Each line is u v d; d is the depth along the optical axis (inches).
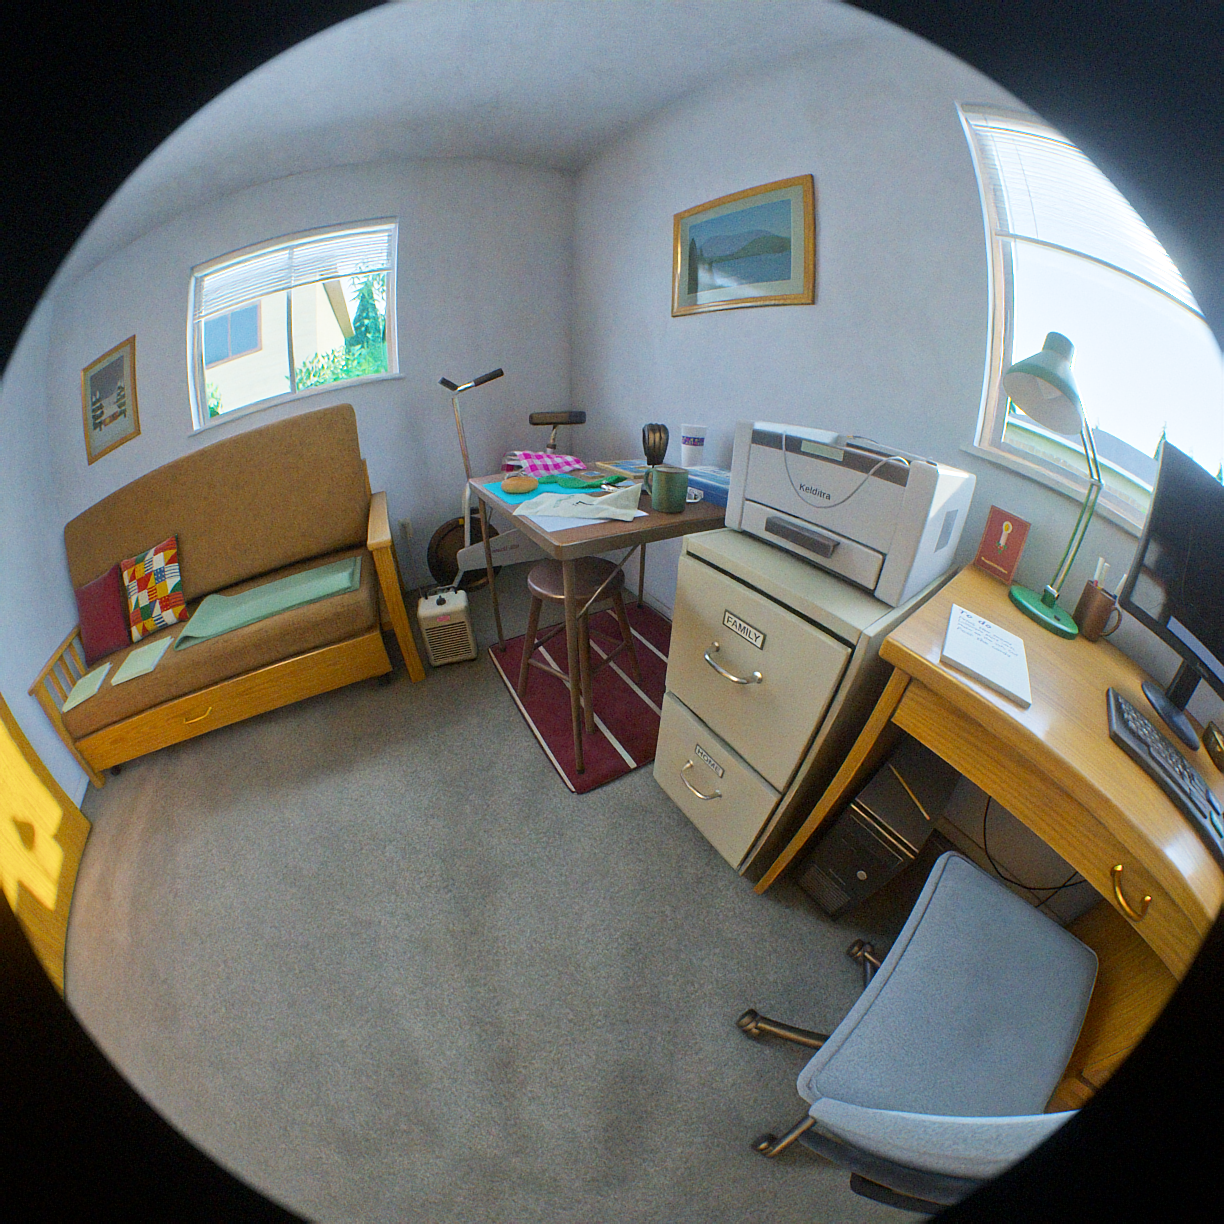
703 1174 8.51
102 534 25.66
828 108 11.39
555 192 49.05
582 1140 11.89
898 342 24.70
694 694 30.31
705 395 48.36
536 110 24.53
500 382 69.24
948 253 15.41
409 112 17.24
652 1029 20.64
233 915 20.85
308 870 28.47
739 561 23.73
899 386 26.77
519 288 59.76
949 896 13.45
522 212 49.47
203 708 34.86
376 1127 8.96
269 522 46.46
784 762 23.39
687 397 51.30
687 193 33.47
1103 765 6.92
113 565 28.64
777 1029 17.67
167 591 34.75
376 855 31.92
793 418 38.56
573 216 54.35
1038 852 21.15
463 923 27.66
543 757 45.04
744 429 24.10
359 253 40.54
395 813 36.56
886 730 19.14
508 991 22.89
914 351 23.82
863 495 18.60
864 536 19.35
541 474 45.95
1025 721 9.79
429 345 57.77
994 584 21.14
